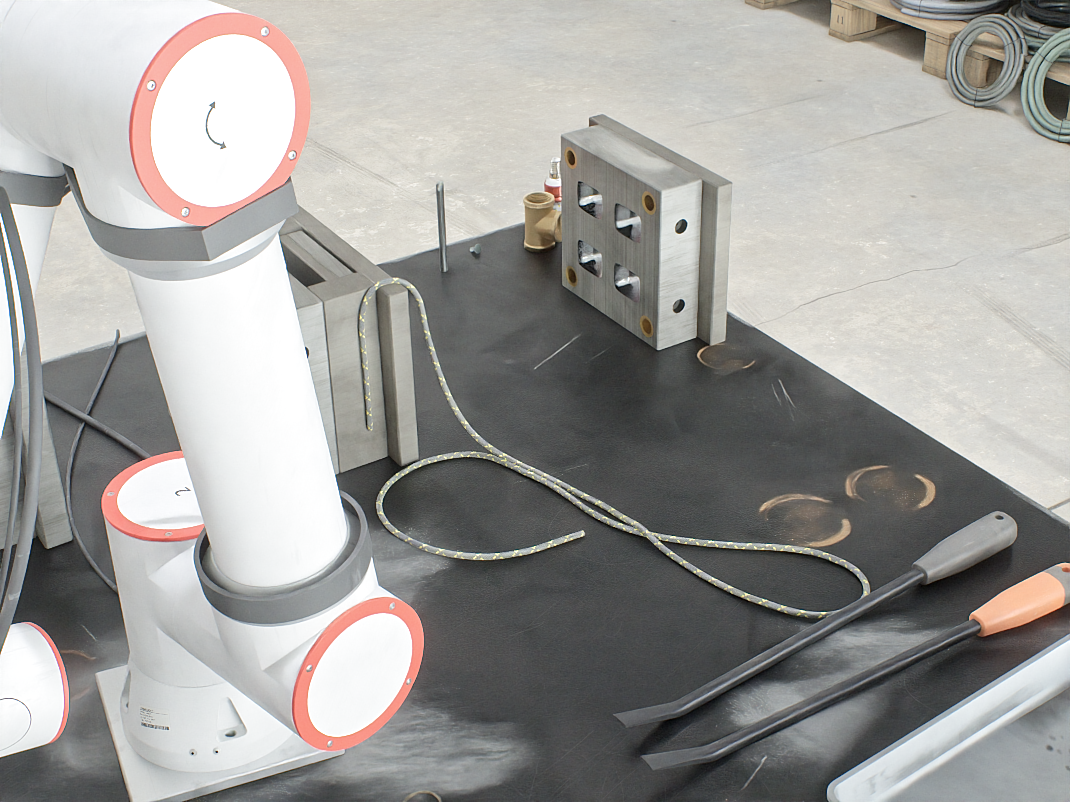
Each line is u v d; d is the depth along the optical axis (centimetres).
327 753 128.6
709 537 153.6
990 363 358.4
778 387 176.7
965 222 420.0
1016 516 155.5
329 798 125.6
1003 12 516.8
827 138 469.7
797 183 443.0
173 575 117.2
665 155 182.0
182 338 95.7
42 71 88.5
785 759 128.2
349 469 164.4
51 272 405.4
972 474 161.7
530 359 182.9
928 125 476.7
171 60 83.7
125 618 124.2
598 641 141.0
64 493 161.9
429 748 130.1
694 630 142.0
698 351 183.8
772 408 173.1
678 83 510.0
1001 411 341.4
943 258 402.7
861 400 174.1
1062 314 377.0
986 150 460.1
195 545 111.3
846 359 361.1
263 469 101.6
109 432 170.2
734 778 126.6
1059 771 126.4
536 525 155.8
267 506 103.3
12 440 149.6
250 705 126.0
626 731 131.3
